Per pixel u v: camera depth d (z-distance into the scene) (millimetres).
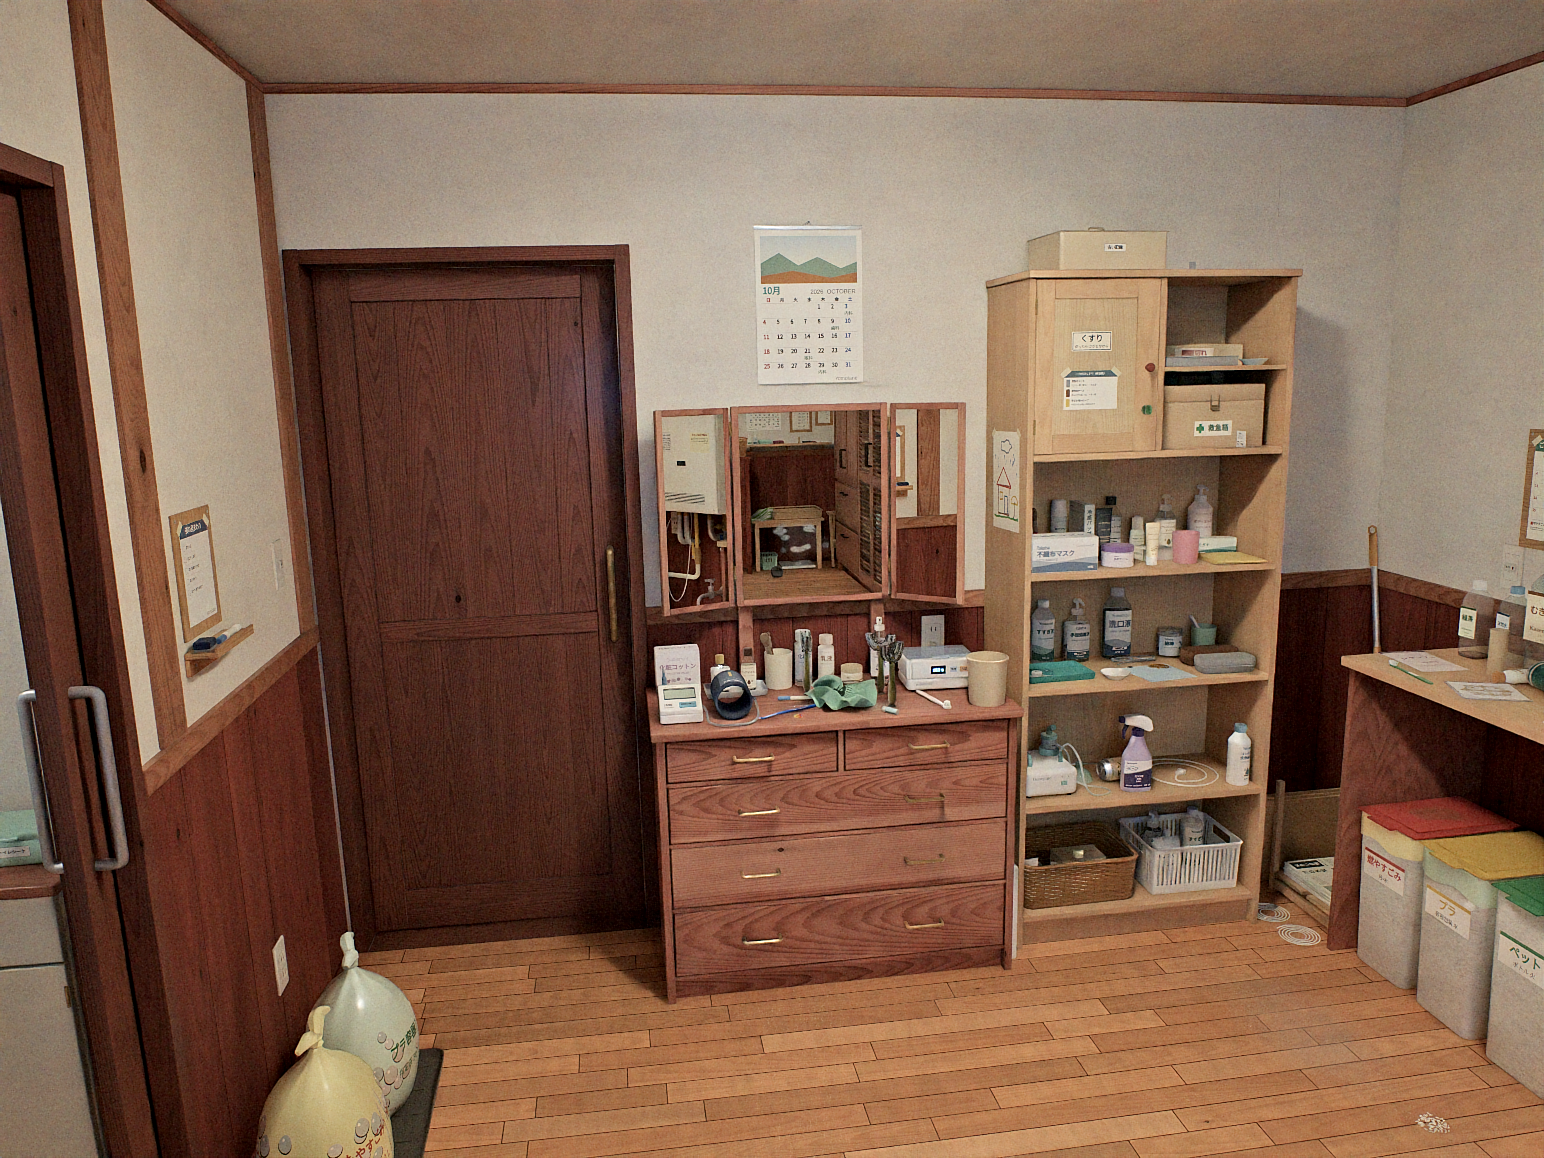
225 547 2350
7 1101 1917
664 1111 2443
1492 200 2863
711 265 2962
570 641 3200
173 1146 1944
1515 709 2396
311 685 2923
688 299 2970
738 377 3027
